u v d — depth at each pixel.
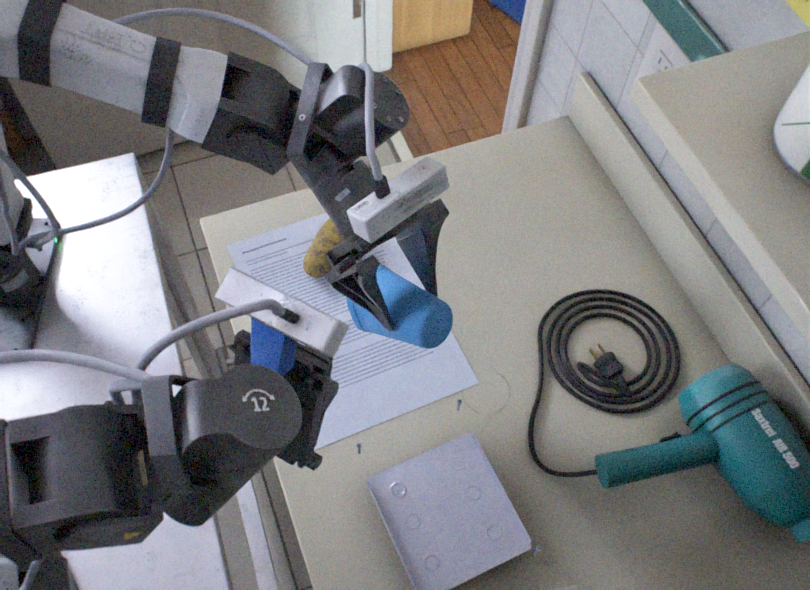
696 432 0.820
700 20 0.804
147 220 1.011
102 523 0.446
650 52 0.903
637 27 0.920
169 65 0.627
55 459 0.448
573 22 1.056
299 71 2.217
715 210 0.551
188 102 0.636
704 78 0.598
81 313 0.938
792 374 0.824
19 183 1.037
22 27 0.581
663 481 0.843
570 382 0.898
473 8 2.582
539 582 0.786
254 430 0.451
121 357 0.909
